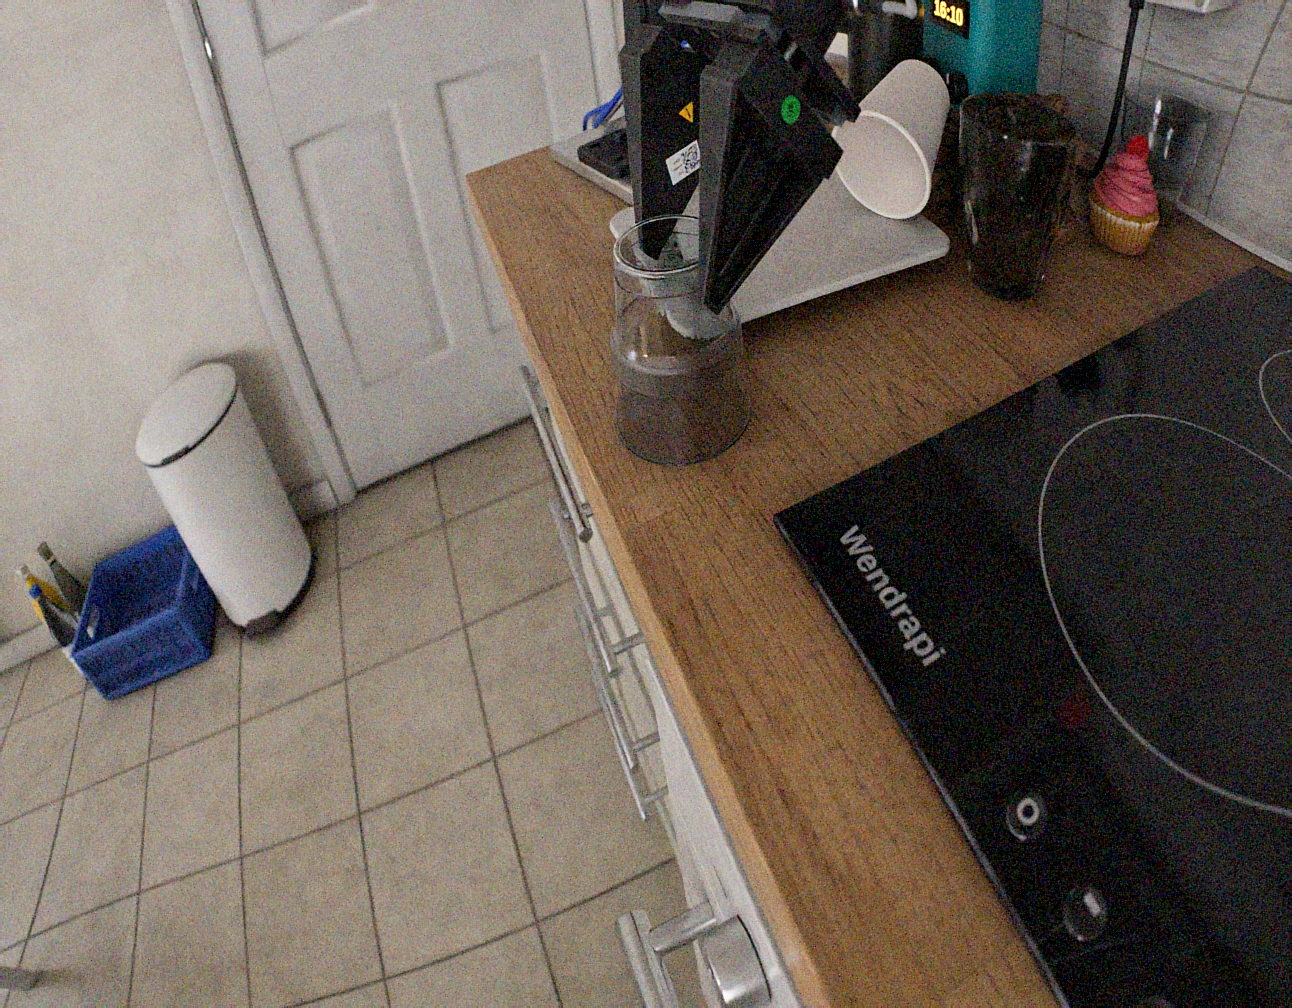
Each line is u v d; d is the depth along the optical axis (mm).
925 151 427
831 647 290
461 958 1060
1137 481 310
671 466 373
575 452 418
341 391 1693
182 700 1468
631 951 391
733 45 271
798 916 222
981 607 282
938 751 245
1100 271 449
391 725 1380
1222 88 437
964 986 193
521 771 1285
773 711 275
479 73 1440
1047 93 623
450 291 1680
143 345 1390
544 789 1256
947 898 214
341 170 1420
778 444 373
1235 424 323
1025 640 267
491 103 1480
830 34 299
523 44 1431
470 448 1914
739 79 261
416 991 1024
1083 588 277
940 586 293
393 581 1638
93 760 1365
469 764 1306
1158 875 192
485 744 1331
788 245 471
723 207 311
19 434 1326
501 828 1214
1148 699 236
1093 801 216
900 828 235
